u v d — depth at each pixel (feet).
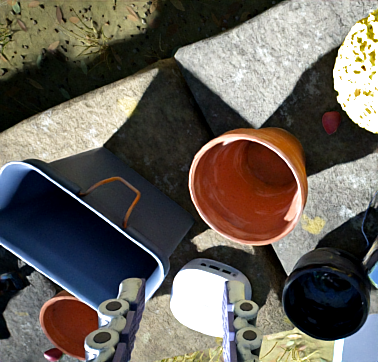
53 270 1.956
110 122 2.096
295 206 1.742
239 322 0.856
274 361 5.834
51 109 2.168
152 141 2.094
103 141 2.148
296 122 1.913
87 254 2.058
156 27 4.248
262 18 1.766
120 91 2.019
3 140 2.255
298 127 1.921
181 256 2.361
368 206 1.980
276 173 2.011
